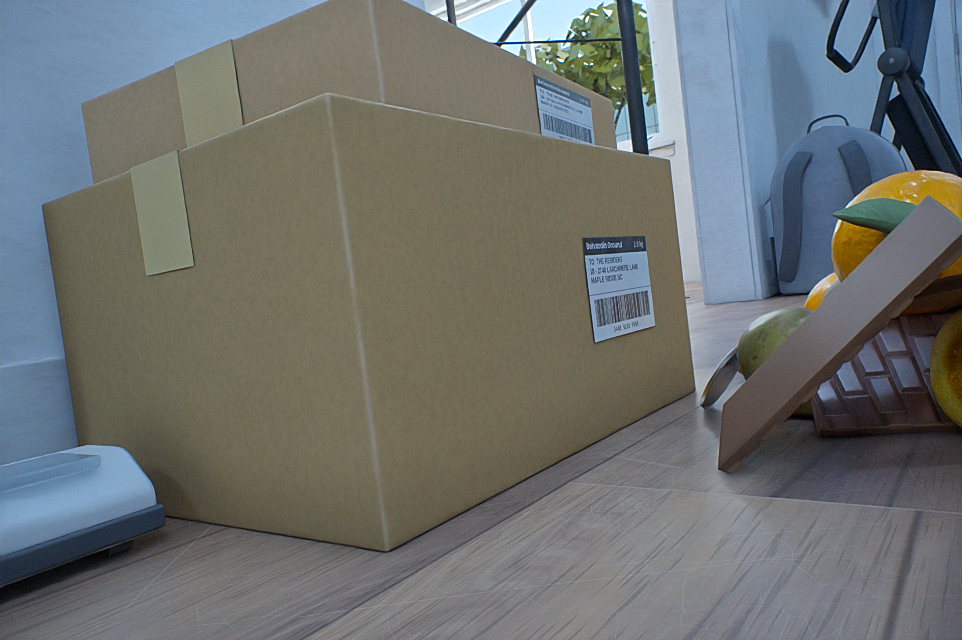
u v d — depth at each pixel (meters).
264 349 0.345
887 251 0.356
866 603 0.217
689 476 0.366
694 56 1.832
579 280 0.463
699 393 0.597
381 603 0.258
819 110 2.592
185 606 0.280
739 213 1.806
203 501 0.391
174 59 0.578
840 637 0.200
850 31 3.238
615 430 0.486
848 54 3.158
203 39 0.601
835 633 0.202
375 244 0.316
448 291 0.354
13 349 0.472
